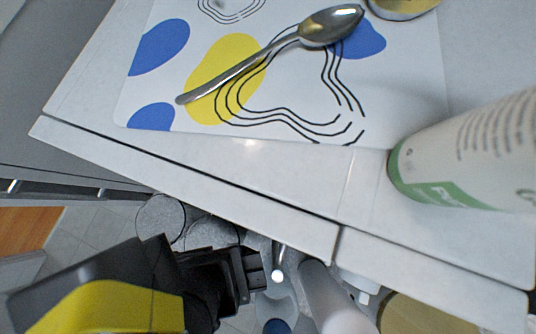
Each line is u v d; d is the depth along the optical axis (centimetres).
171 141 15.0
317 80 14.1
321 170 12.6
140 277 9.5
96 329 6.5
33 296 7.6
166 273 11.4
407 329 20.9
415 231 10.9
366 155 12.4
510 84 12.3
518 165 5.5
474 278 10.1
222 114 14.6
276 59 15.2
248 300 18.9
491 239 10.2
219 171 13.7
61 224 147.0
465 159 6.9
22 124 20.5
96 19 23.7
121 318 7.4
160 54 17.3
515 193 5.9
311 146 13.2
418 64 13.3
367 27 14.7
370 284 15.1
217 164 13.9
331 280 25.1
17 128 20.2
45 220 150.1
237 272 19.2
